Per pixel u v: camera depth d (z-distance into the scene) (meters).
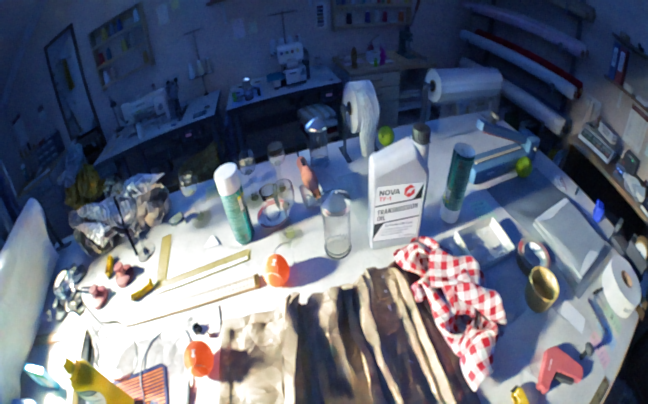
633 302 0.352
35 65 1.083
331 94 1.973
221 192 0.583
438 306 0.464
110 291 0.570
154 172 2.269
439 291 0.486
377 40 2.408
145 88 1.844
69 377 0.238
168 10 1.609
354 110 0.822
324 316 0.490
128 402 0.354
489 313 0.419
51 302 0.508
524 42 1.974
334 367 0.441
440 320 0.452
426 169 0.533
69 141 1.656
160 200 0.769
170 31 1.706
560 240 0.574
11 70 0.849
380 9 2.240
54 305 0.455
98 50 1.455
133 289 0.553
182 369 0.449
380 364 0.427
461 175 0.600
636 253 0.435
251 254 0.660
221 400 0.408
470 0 2.419
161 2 1.547
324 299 0.519
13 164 1.202
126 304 0.546
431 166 0.879
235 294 0.573
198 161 1.891
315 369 0.447
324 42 2.260
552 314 0.465
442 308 0.460
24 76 1.030
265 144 2.603
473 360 0.393
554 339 0.424
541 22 1.599
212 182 0.891
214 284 0.598
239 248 0.675
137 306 0.545
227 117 2.002
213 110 1.773
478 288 0.438
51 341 0.410
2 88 0.804
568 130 1.664
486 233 0.648
